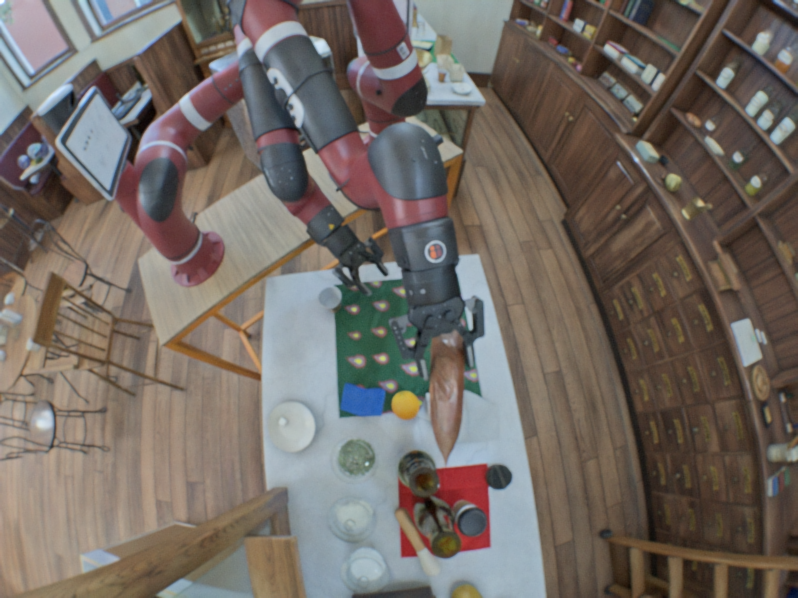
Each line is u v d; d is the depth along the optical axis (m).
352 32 2.271
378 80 0.563
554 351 1.660
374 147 0.310
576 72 1.612
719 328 0.854
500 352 0.723
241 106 1.502
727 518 0.636
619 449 1.388
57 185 1.979
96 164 0.340
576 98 1.667
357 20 0.391
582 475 1.336
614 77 1.445
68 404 1.319
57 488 1.029
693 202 0.961
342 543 0.519
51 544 0.807
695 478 0.888
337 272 0.628
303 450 0.608
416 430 0.639
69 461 1.144
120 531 1.024
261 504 0.428
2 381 0.684
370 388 0.677
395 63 0.487
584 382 1.575
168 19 1.591
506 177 2.289
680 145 1.155
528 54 2.050
